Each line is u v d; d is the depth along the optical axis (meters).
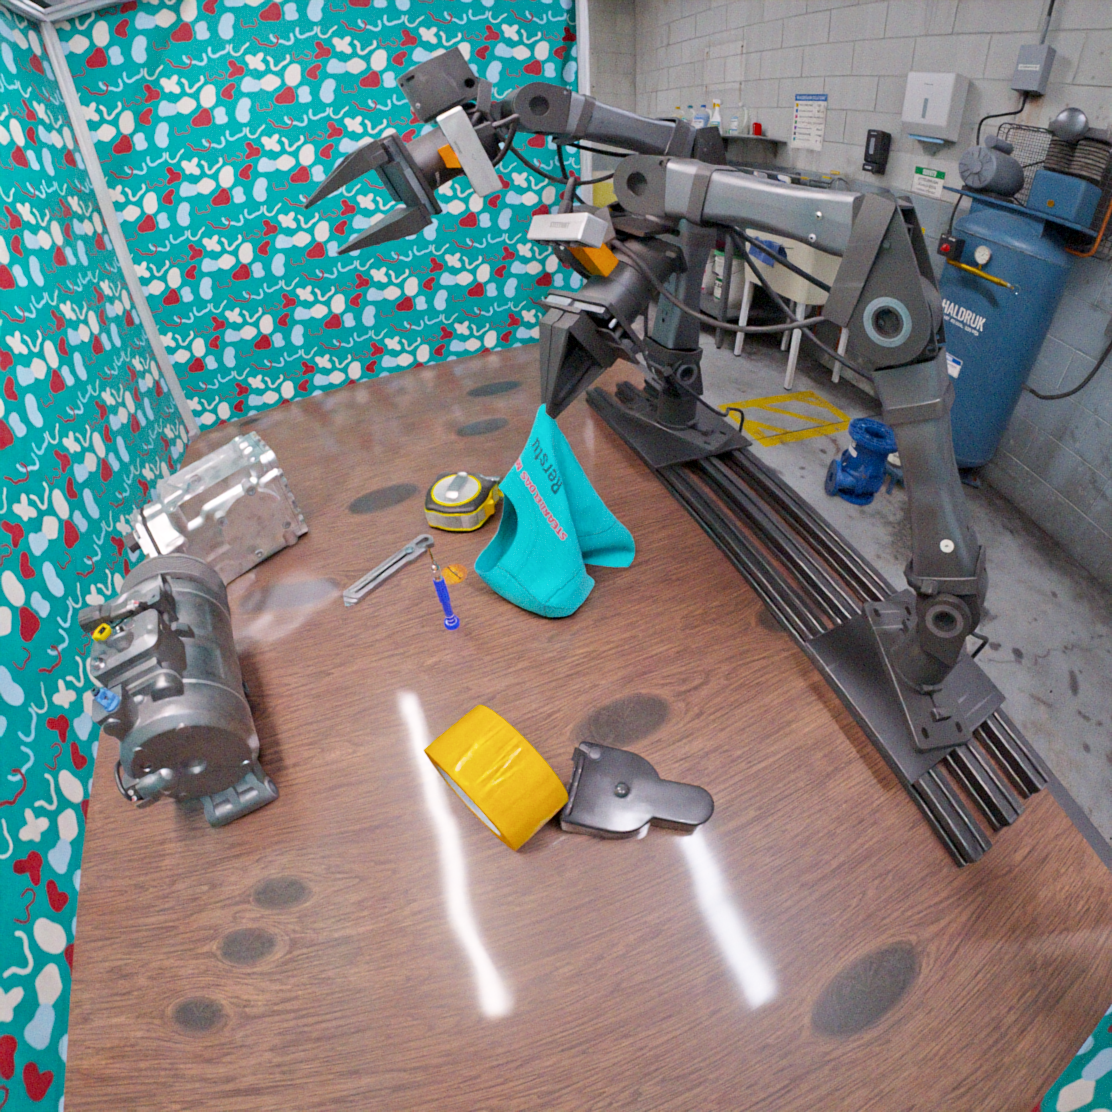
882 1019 0.252
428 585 0.629
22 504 0.405
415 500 0.756
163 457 0.827
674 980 0.306
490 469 0.805
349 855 0.388
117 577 0.595
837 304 0.308
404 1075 0.251
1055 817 0.335
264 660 0.547
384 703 0.507
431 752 0.364
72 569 0.488
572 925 0.346
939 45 1.247
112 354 0.655
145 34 0.449
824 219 0.285
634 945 0.330
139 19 0.428
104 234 0.616
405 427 0.923
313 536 0.708
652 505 0.724
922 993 0.258
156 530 0.535
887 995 0.265
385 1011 0.288
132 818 0.387
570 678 0.525
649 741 0.468
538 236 0.412
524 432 0.884
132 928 0.304
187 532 0.556
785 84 2.135
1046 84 0.969
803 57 1.917
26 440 0.422
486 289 1.067
